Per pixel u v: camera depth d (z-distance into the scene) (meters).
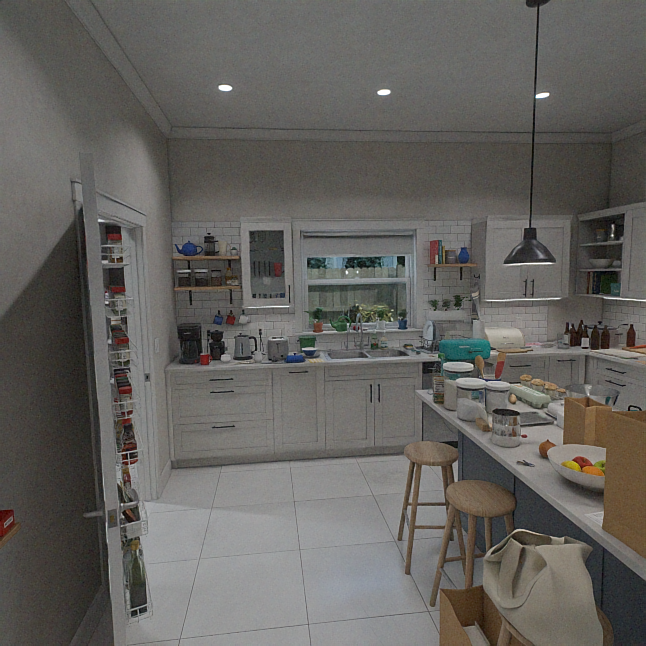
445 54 2.908
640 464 1.240
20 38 1.739
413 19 2.501
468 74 3.210
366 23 2.529
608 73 3.262
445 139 4.540
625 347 4.338
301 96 3.535
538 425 2.282
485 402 2.607
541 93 3.572
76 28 2.270
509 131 4.546
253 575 2.592
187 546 2.882
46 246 1.873
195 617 2.288
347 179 4.490
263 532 3.017
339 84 3.327
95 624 2.230
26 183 1.736
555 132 4.618
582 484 1.560
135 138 3.227
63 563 1.942
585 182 4.782
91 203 1.316
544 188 4.736
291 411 4.051
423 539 2.905
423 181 4.581
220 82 3.256
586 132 4.651
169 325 4.107
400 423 4.183
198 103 3.642
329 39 2.691
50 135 1.946
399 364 4.115
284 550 2.817
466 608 1.940
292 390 4.032
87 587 2.180
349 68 3.073
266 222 4.121
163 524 3.143
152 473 3.461
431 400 2.755
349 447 4.141
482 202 4.675
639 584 1.583
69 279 2.077
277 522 3.134
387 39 2.706
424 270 4.670
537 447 2.001
